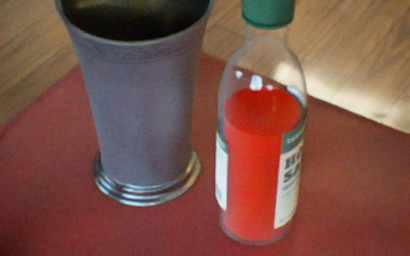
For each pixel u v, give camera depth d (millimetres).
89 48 447
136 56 441
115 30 513
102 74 460
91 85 477
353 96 1306
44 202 533
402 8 1474
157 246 504
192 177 539
